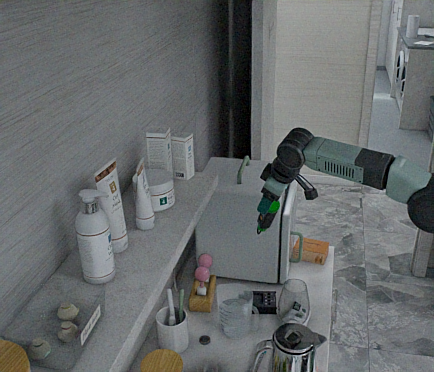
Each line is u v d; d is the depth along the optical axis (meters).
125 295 0.856
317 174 4.295
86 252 0.853
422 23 6.147
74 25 0.918
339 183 4.271
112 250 0.884
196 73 1.748
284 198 1.580
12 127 0.764
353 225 3.676
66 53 0.900
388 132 5.397
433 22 6.112
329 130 4.104
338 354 2.537
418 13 6.109
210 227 1.563
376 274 3.136
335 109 4.018
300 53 3.892
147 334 1.417
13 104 0.761
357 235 3.552
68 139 0.934
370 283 3.056
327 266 1.700
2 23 0.717
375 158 1.044
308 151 1.101
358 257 3.308
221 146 2.258
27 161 0.811
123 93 1.162
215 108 2.083
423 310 2.818
